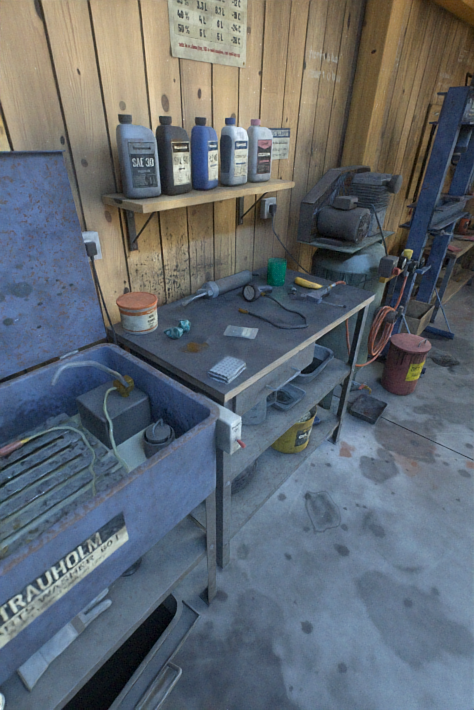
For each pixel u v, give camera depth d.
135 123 1.173
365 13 1.832
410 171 3.012
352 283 1.867
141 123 1.188
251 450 1.344
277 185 1.472
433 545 1.587
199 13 1.204
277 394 1.620
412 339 2.373
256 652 1.258
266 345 1.231
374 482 1.854
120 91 1.107
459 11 2.495
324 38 1.692
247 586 1.430
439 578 1.475
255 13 1.369
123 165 1.065
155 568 1.149
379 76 1.888
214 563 1.282
